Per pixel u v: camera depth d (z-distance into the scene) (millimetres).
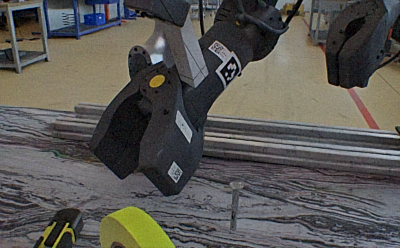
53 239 337
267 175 500
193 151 355
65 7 6871
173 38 320
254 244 369
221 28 388
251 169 515
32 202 427
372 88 3708
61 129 599
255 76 4031
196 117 372
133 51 523
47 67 4336
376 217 409
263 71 4253
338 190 464
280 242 371
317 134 582
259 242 371
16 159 528
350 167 506
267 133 605
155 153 305
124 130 369
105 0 7272
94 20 6983
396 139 554
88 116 667
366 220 404
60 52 5197
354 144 575
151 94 346
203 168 516
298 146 521
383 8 453
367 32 433
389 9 481
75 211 382
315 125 596
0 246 352
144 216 223
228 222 402
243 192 460
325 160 516
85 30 6449
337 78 472
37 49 5437
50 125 652
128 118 370
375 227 392
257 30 386
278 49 5594
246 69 4326
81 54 5054
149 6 264
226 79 384
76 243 363
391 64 4871
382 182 482
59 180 477
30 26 8116
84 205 426
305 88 3638
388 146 564
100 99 3215
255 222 403
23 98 3225
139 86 363
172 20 283
